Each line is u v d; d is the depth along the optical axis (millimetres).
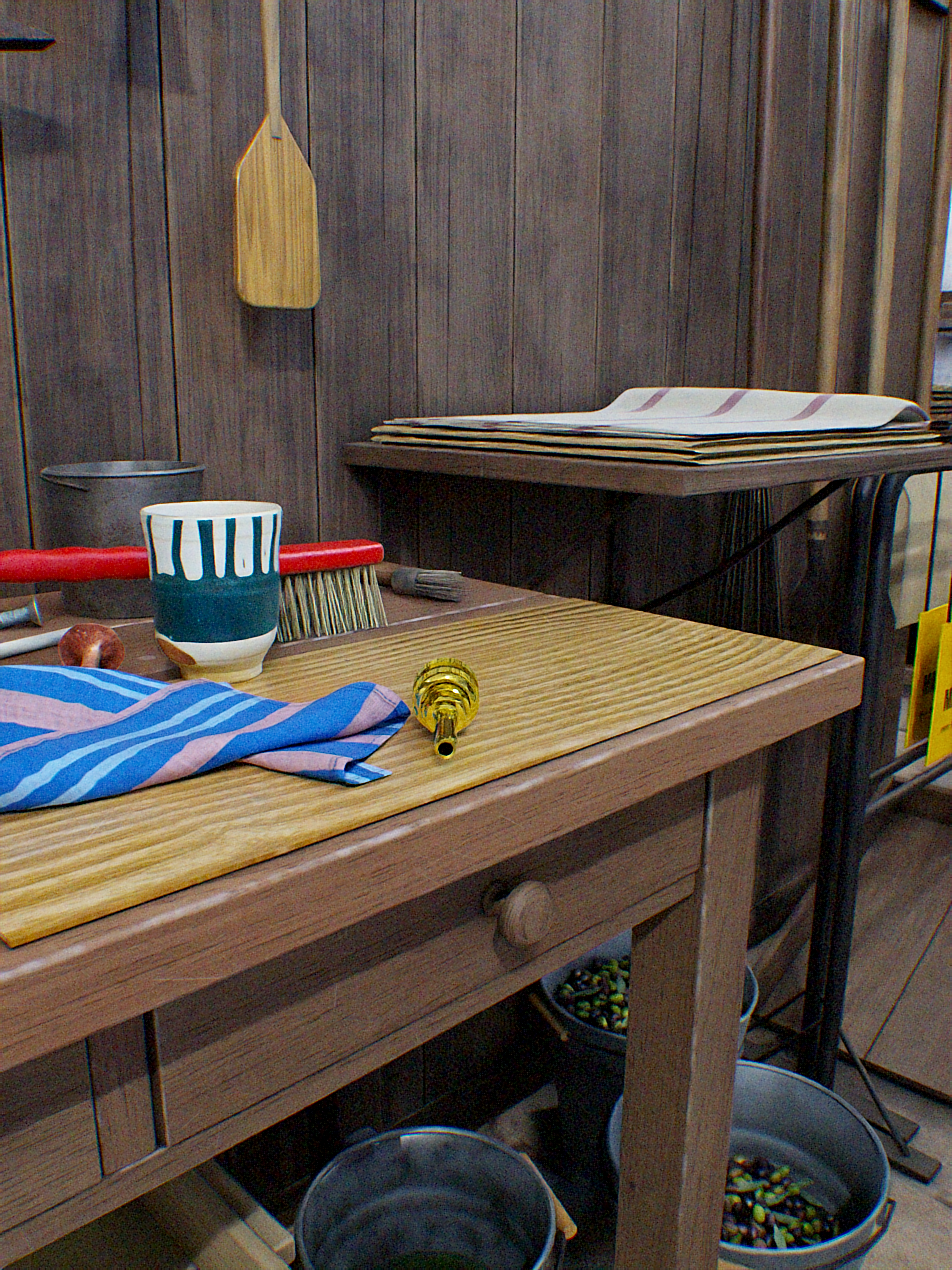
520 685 603
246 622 586
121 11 843
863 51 1652
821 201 1638
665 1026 724
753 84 1461
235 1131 451
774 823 1888
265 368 1001
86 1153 396
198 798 437
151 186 890
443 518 1196
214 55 907
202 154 917
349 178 1028
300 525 1062
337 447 1076
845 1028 1577
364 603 775
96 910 342
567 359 1293
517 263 1206
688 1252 762
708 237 1449
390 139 1053
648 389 1311
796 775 1914
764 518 1479
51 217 837
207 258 939
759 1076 1175
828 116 1483
